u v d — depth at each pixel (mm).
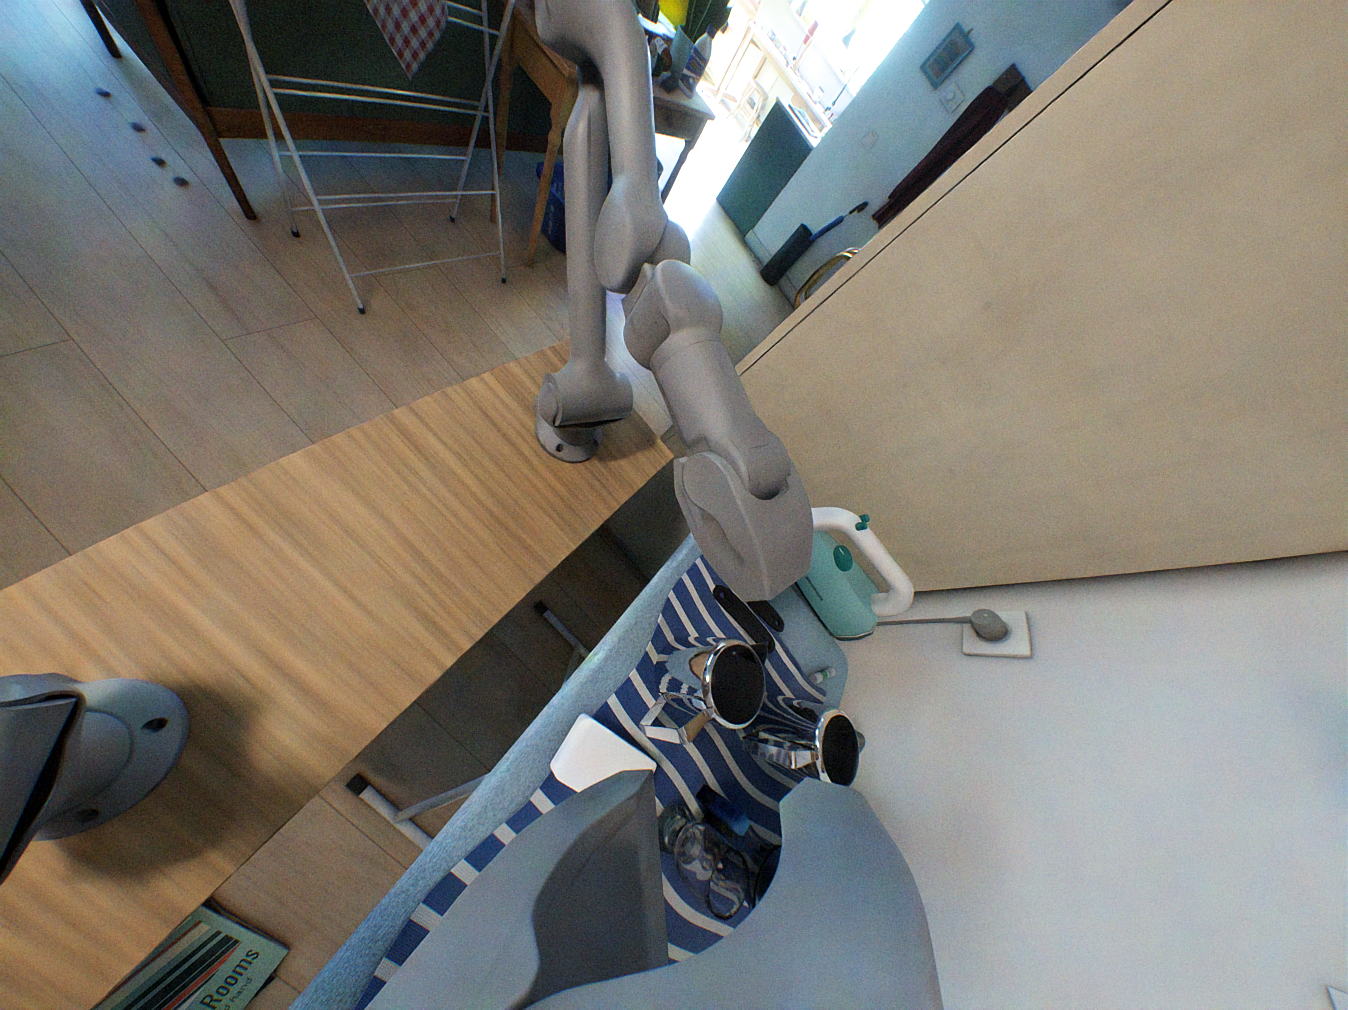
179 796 231
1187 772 265
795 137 2376
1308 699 244
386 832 748
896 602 466
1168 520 352
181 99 750
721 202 2910
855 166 2262
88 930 189
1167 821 254
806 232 2633
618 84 237
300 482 331
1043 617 449
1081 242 284
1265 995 172
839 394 496
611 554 1290
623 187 250
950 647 508
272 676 279
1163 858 241
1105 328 305
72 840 198
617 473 542
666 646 350
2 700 150
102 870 201
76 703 186
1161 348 290
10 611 213
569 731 288
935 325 384
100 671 229
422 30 637
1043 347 340
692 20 1241
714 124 3628
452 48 988
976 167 300
